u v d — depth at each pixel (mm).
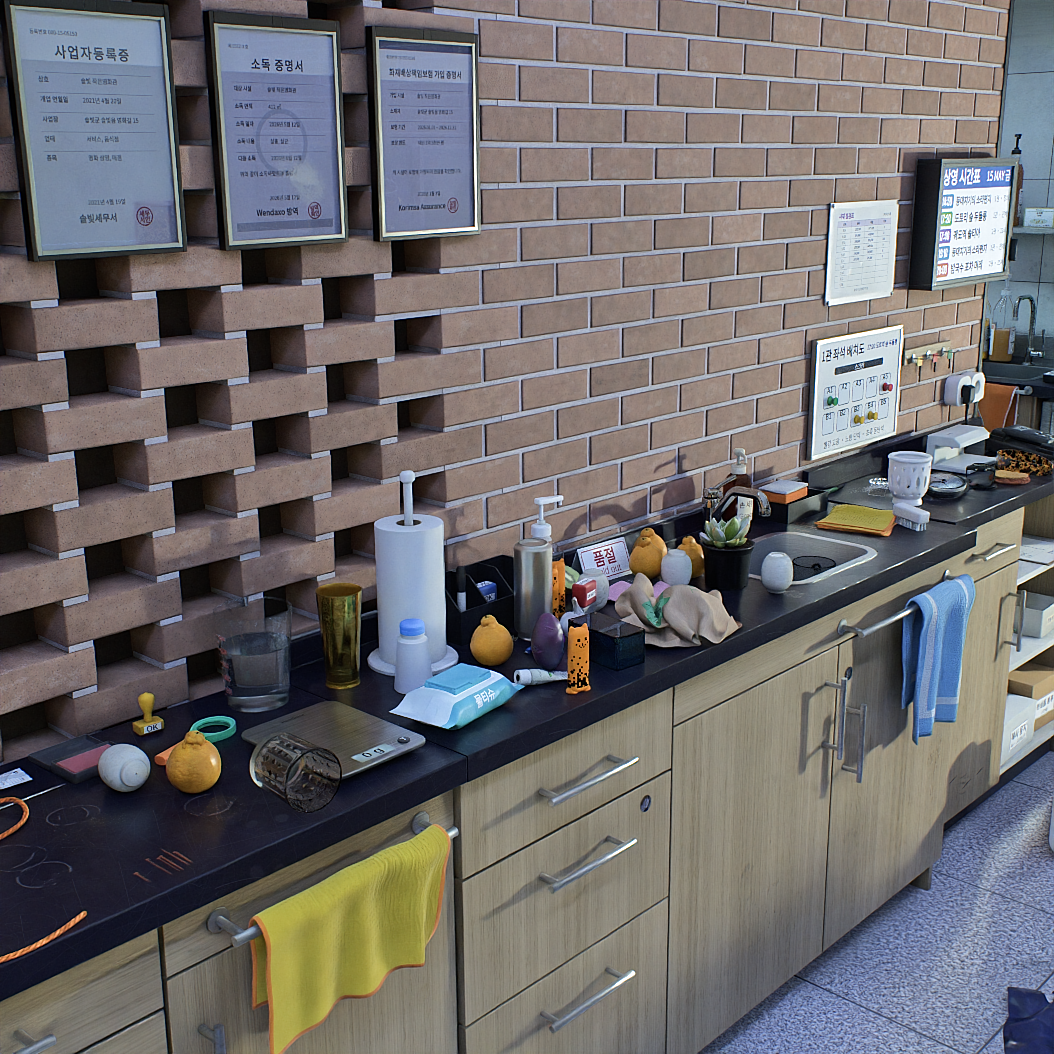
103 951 1462
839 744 2615
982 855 3375
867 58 3146
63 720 1938
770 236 2984
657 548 2608
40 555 1871
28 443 1840
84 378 1927
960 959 2940
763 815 2523
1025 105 5325
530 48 2336
